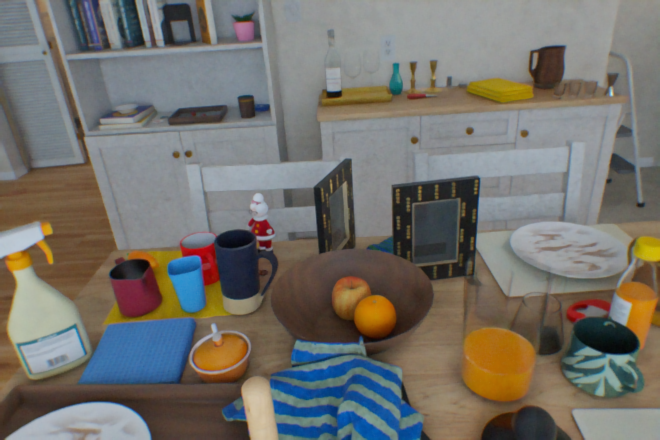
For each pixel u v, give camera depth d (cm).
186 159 221.9
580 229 112.1
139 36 219.2
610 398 71.3
